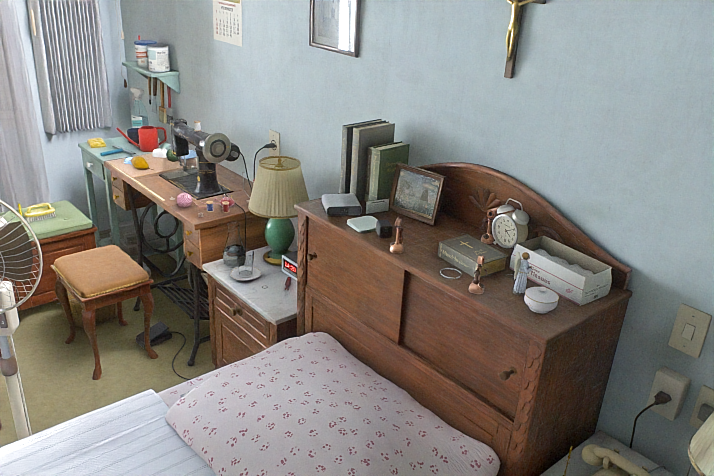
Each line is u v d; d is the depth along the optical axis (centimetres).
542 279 165.5
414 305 180.6
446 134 203.0
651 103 152.0
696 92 143.9
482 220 187.8
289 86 260.7
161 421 181.7
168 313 336.5
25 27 339.6
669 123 150.0
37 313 330.4
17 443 171.6
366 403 176.1
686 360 160.6
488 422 166.1
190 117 333.3
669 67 147.0
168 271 377.4
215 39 295.8
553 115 172.6
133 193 315.5
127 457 169.0
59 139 370.5
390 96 218.0
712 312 152.8
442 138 204.6
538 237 175.8
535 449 162.6
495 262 170.2
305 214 204.8
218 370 206.0
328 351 199.4
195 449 170.0
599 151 165.0
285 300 236.1
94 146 339.6
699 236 150.9
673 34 144.7
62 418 261.7
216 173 307.7
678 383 159.7
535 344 148.0
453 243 177.1
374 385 185.9
